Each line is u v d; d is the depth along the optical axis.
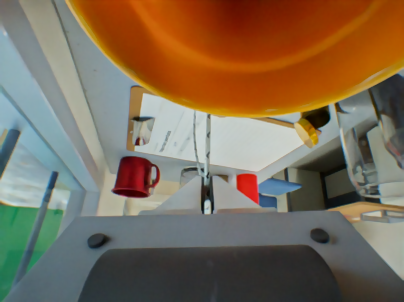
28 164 3.696
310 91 0.134
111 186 0.739
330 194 3.219
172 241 0.085
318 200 3.193
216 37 0.152
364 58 0.117
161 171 0.639
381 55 0.110
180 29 0.140
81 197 0.538
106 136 0.467
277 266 0.055
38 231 0.381
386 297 0.063
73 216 0.519
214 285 0.051
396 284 0.067
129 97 0.349
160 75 0.129
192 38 0.144
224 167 0.589
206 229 0.090
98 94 0.346
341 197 2.936
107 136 0.467
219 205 0.127
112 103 0.364
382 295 0.064
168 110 0.366
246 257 0.058
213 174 0.641
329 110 0.327
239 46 0.153
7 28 0.160
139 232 0.089
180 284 0.052
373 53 0.113
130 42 0.116
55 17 0.233
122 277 0.053
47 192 0.403
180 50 0.141
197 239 0.085
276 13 0.154
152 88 0.125
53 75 0.233
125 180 0.521
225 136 0.433
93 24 0.094
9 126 0.278
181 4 0.142
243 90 0.148
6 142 0.274
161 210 0.118
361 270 0.071
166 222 0.095
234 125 0.396
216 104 0.143
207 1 0.155
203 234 0.088
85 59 0.285
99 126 0.432
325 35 0.132
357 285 0.067
